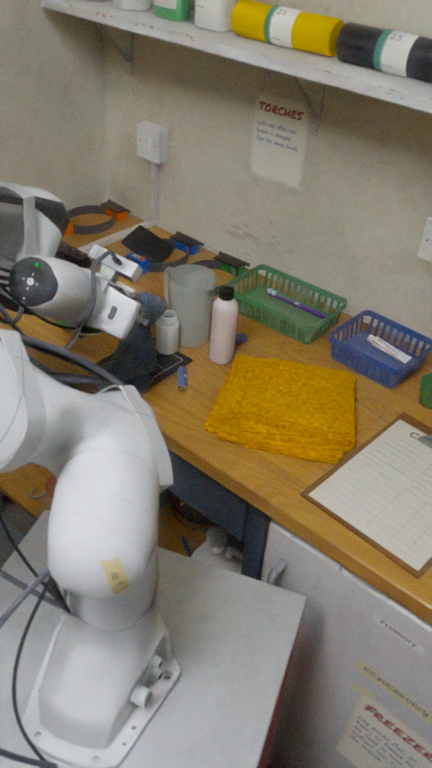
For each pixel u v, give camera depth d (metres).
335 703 1.286
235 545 1.614
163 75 1.679
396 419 1.311
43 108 1.716
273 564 1.218
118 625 0.812
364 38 1.177
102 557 0.629
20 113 1.673
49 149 1.785
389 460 1.218
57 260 0.974
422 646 1.050
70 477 0.690
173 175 1.806
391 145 1.370
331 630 1.190
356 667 1.189
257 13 1.289
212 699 0.905
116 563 0.634
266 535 1.244
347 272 1.576
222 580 1.053
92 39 1.736
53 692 0.829
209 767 0.838
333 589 1.135
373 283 1.542
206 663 0.944
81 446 0.716
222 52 1.297
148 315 1.181
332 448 1.209
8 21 1.545
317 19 1.234
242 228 1.728
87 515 0.644
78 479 0.681
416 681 1.098
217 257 1.729
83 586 0.641
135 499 0.672
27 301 0.951
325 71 1.178
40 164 1.785
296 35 1.256
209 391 1.348
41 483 2.056
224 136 1.637
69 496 0.667
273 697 0.912
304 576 1.173
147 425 0.764
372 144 1.396
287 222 1.626
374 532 1.086
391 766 1.253
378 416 1.319
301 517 1.106
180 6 1.416
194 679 0.925
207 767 0.838
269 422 1.238
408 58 1.140
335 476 1.179
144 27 1.394
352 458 1.217
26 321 1.501
